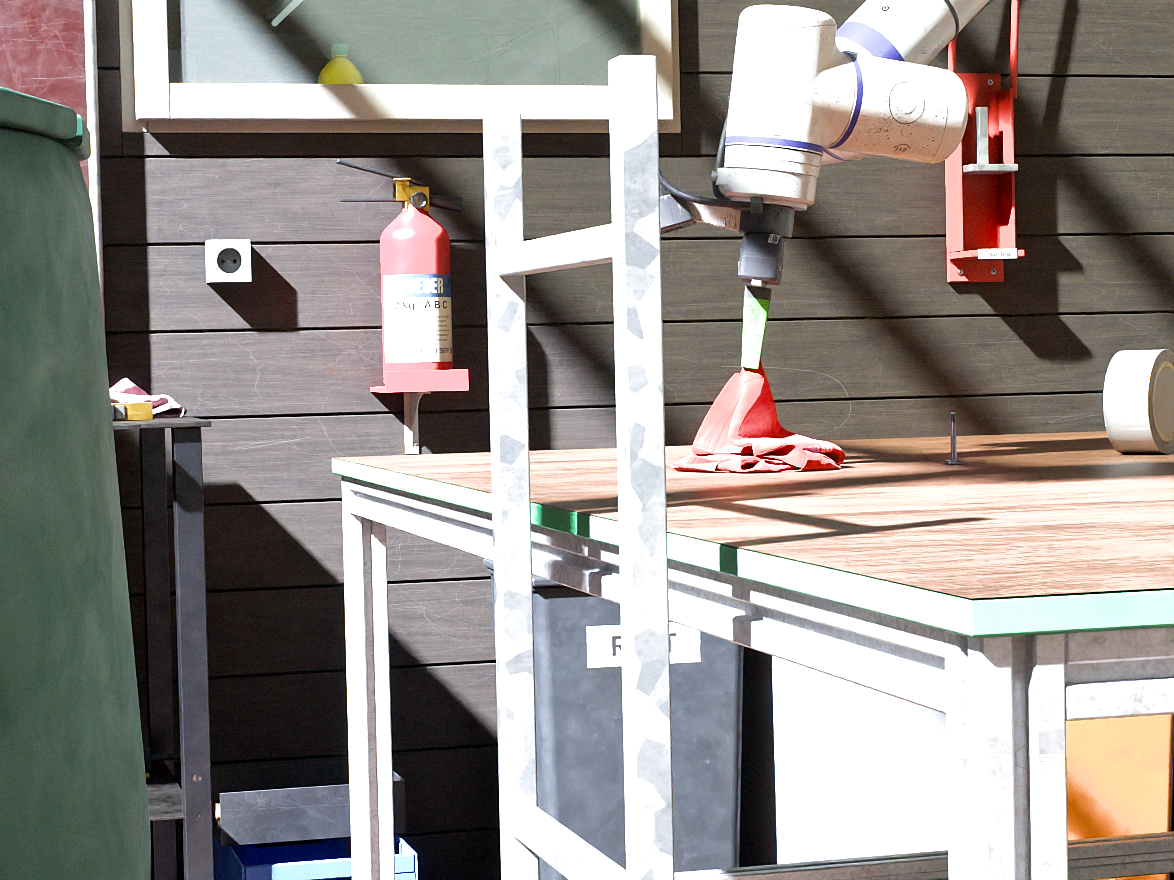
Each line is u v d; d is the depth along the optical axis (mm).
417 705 3901
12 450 807
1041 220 4160
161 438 3676
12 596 800
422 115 3843
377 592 3001
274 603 3836
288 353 3830
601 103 3918
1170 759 3802
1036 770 1232
